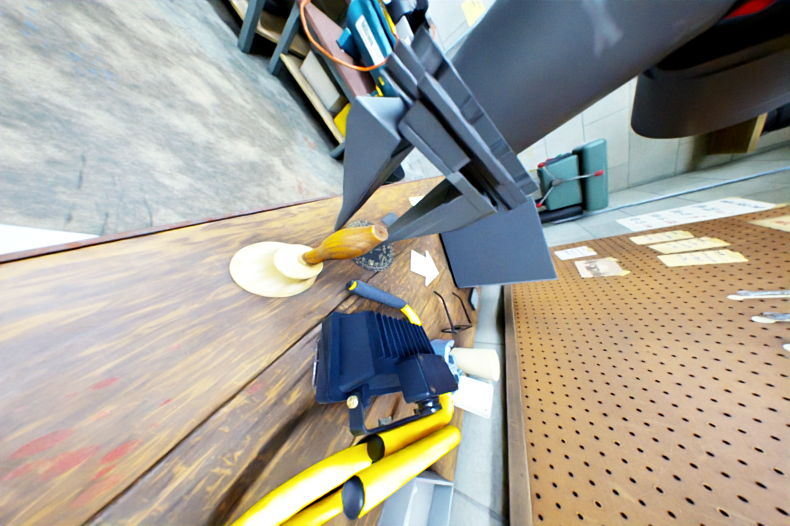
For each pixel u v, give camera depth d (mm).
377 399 260
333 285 249
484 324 691
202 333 145
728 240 582
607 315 519
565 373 433
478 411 345
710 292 466
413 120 60
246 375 159
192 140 842
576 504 275
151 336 126
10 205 504
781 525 212
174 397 128
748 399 298
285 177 1155
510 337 571
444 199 89
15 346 94
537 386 432
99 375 109
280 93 1277
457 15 1068
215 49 1014
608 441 317
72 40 649
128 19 773
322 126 1521
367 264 306
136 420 115
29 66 574
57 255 108
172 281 140
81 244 116
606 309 536
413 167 1748
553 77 57
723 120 84
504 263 505
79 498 97
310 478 103
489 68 60
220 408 145
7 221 496
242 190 951
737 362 340
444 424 180
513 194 79
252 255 170
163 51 838
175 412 127
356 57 1234
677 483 259
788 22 55
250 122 1068
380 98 70
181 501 121
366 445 129
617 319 498
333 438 203
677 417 310
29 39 585
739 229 603
